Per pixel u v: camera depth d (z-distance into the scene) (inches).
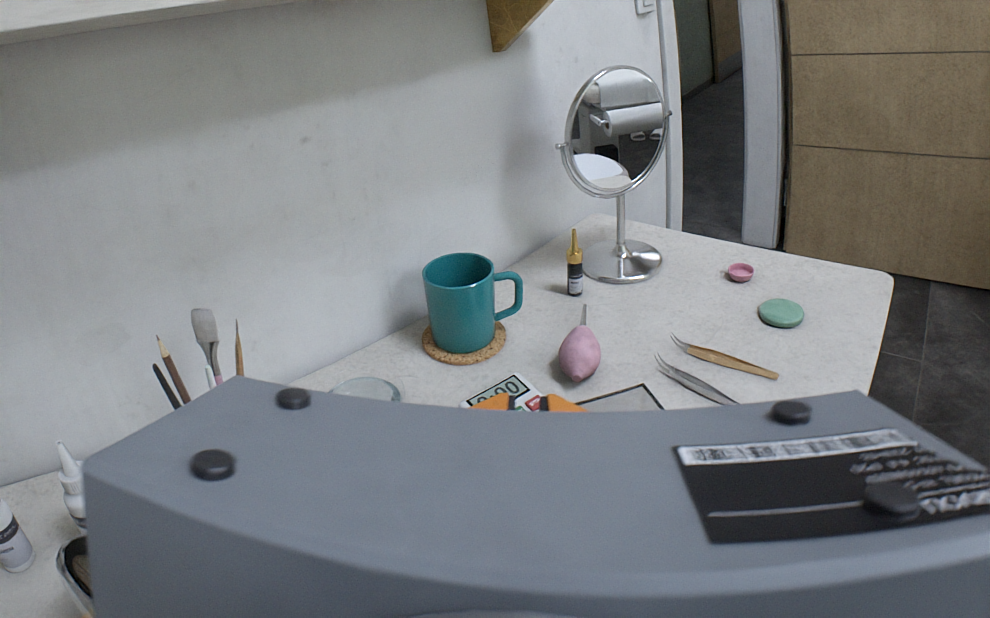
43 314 15.37
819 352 13.53
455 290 19.38
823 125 53.62
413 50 24.16
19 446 14.25
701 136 116.76
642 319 19.28
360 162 22.48
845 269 17.31
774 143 60.69
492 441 2.41
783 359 14.00
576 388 16.30
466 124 25.87
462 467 2.15
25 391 14.68
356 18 22.56
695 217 77.99
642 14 36.31
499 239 27.17
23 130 15.51
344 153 22.07
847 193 50.90
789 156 58.66
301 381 19.72
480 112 26.42
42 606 8.84
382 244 23.00
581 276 22.40
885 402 29.48
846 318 14.50
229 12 19.57
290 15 20.91
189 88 18.67
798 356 13.81
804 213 56.29
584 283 23.41
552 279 24.54
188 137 18.58
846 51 50.19
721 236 69.42
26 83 15.63
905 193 44.12
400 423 2.71
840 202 51.74
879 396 30.43
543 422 2.57
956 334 31.80
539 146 29.03
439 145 24.89
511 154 27.69
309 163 21.18
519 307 20.44
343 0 22.24
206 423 2.62
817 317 15.29
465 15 26.00
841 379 11.91
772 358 14.28
